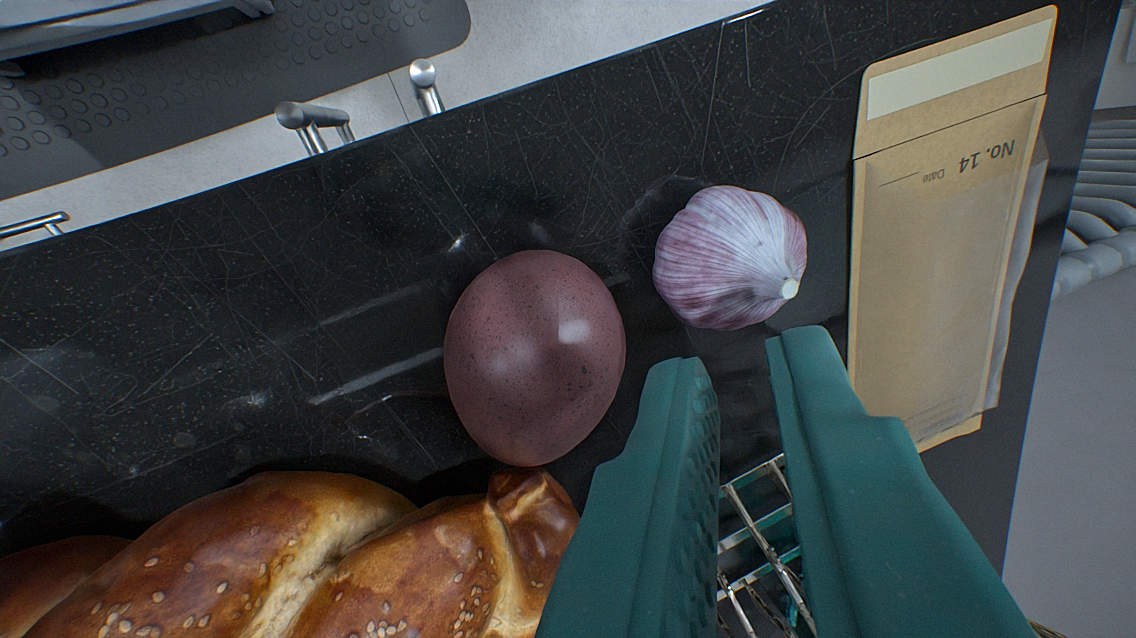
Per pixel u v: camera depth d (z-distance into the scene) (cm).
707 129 17.9
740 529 24.9
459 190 16.1
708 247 16.0
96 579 13.3
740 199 16.2
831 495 5.1
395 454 19.2
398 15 87.1
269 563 14.4
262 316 15.8
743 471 25.7
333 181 14.9
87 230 13.7
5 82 76.6
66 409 15.2
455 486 20.6
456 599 14.8
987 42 19.9
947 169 21.9
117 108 81.0
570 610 5.1
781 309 22.2
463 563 15.3
